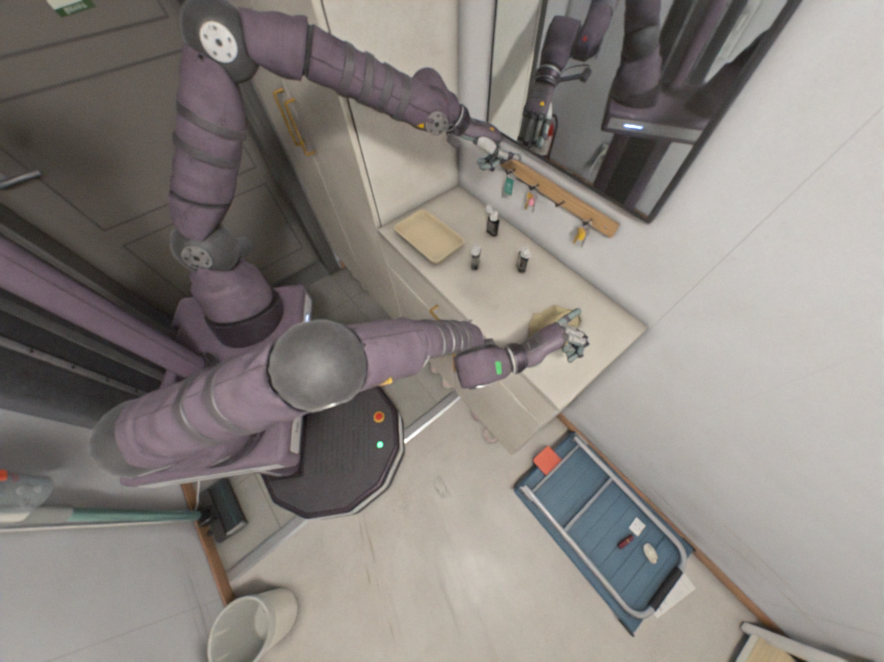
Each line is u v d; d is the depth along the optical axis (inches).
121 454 16.63
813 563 34.98
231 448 22.58
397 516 56.83
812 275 21.17
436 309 41.84
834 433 25.70
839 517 29.52
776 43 16.97
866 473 25.57
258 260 75.34
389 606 50.79
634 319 34.41
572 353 27.24
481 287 36.95
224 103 19.81
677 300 29.69
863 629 34.86
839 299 20.81
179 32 44.94
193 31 17.65
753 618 49.24
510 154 30.95
